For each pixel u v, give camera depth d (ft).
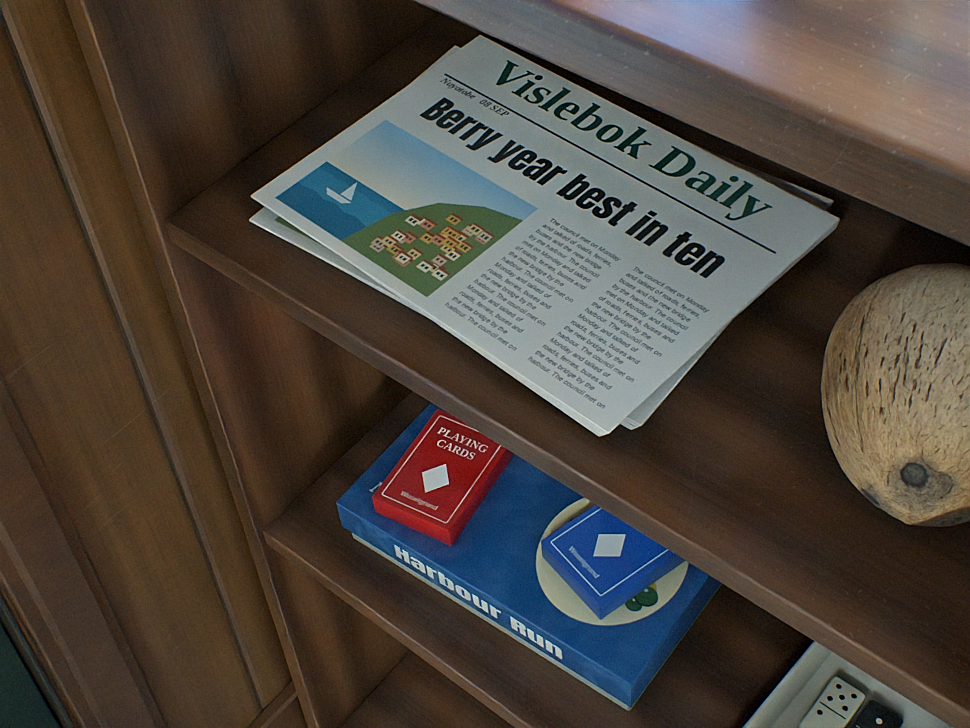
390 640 4.536
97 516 3.482
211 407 3.342
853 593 2.233
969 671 2.136
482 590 3.343
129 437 3.442
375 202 2.818
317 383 3.596
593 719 3.281
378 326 2.681
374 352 2.651
